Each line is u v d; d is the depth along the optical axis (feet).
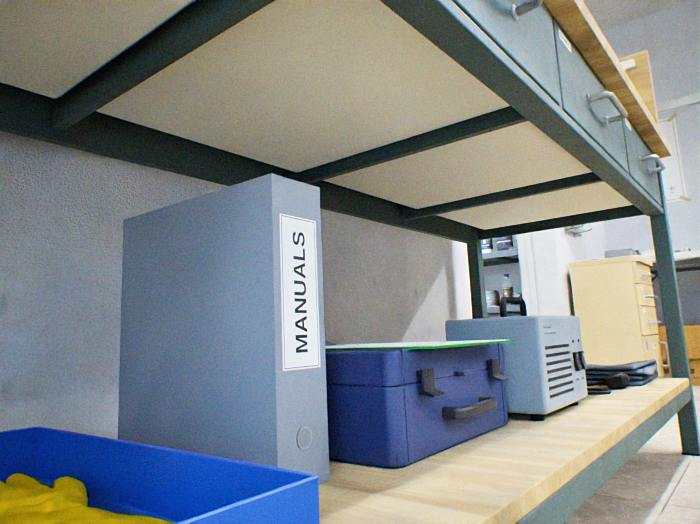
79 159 2.865
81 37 1.882
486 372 2.559
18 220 2.588
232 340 1.793
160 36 1.948
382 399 1.945
